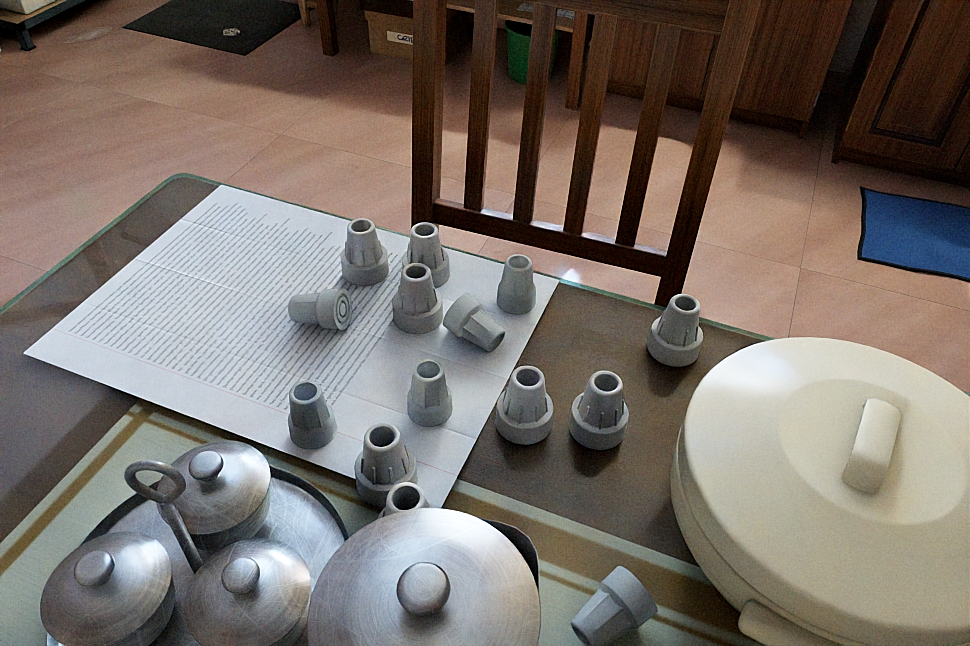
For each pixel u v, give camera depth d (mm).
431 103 1073
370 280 773
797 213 2184
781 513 473
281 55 2806
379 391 678
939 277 1997
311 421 614
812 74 2319
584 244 1128
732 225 2135
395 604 333
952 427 519
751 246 2069
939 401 542
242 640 457
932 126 2180
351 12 3096
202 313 743
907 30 2046
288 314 745
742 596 486
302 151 2347
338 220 855
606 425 627
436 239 751
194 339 717
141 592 474
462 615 331
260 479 539
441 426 652
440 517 371
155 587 480
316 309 707
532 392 611
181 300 755
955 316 1890
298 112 2515
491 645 324
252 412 657
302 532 577
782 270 2000
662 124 2523
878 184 2302
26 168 2241
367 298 764
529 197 1118
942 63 2066
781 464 493
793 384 543
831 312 1889
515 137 2439
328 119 2488
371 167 2294
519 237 1161
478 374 696
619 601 509
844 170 2352
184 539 485
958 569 450
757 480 490
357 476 588
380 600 335
